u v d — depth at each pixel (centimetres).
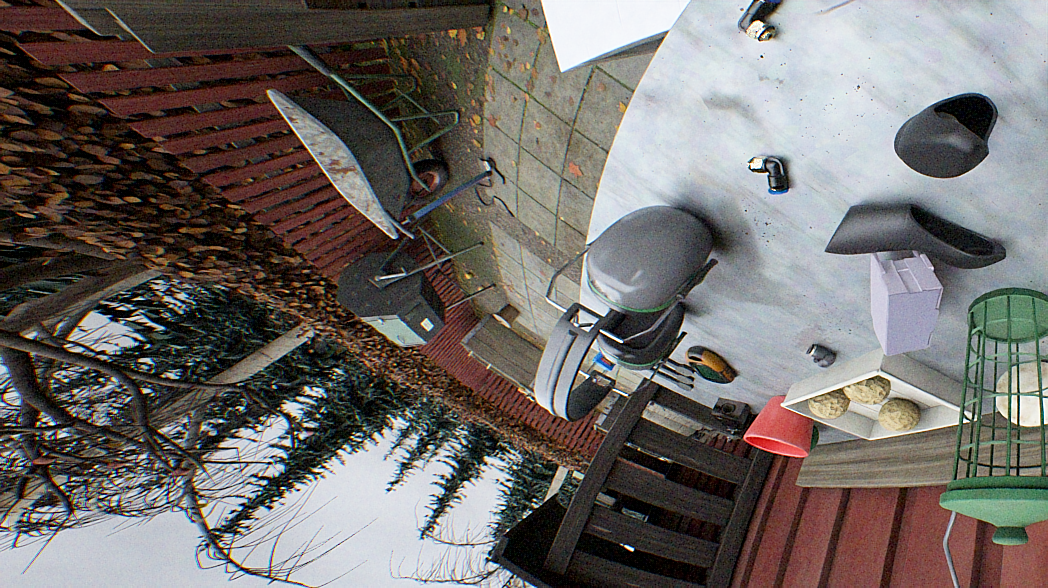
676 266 23.3
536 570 31.5
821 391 42.7
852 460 65.1
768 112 20.6
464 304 231.0
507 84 72.6
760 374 50.9
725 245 30.6
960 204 25.3
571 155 104.7
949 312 34.7
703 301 37.9
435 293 135.0
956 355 40.5
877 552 46.7
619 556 87.0
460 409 325.2
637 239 21.6
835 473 65.4
